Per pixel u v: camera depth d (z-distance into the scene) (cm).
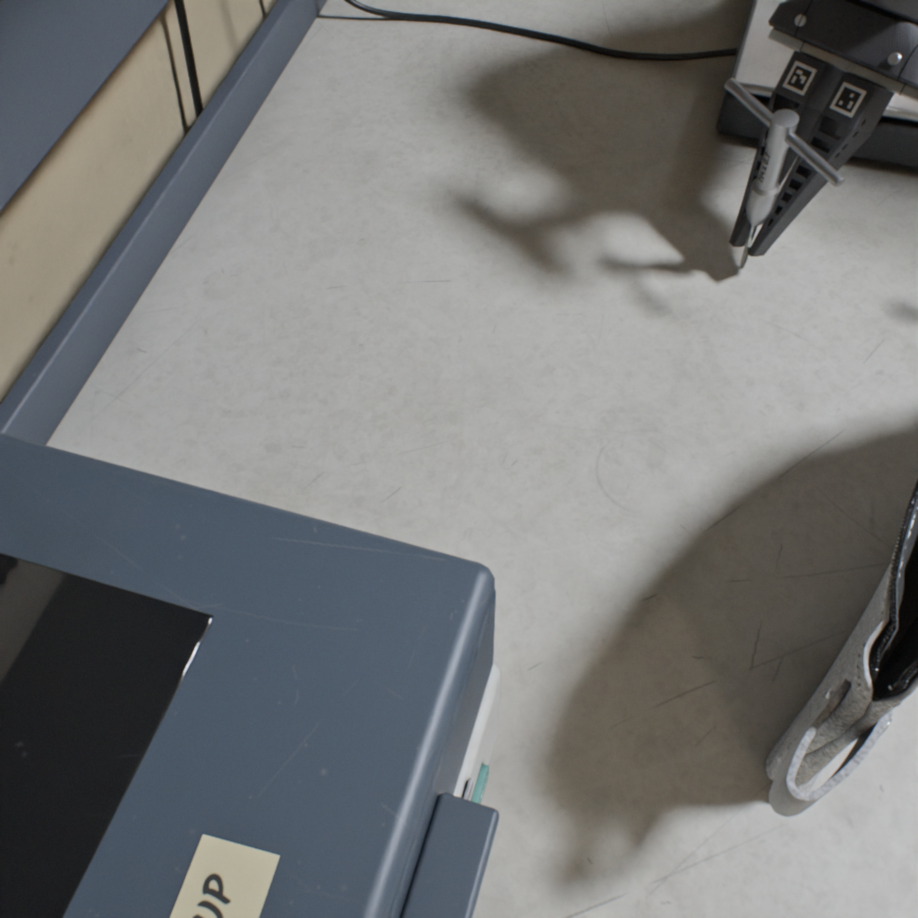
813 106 50.6
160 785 23.1
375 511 47.4
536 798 39.4
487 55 69.5
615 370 52.4
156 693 24.4
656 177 61.5
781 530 46.4
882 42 46.4
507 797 39.4
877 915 36.7
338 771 23.2
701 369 52.3
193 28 70.4
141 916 21.5
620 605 44.3
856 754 30.1
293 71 68.7
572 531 46.6
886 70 46.6
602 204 60.1
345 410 51.1
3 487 28.1
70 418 51.1
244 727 23.9
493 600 27.4
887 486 47.7
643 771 39.9
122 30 51.9
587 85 67.2
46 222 58.5
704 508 47.2
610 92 66.7
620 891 37.3
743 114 61.1
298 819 22.6
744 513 47.0
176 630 25.4
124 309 54.5
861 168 61.6
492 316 54.8
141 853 22.2
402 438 50.0
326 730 23.8
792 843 38.2
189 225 59.6
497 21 71.9
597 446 49.5
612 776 39.8
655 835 38.5
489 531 46.6
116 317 53.9
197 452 49.7
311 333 54.3
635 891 37.3
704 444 49.4
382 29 71.6
